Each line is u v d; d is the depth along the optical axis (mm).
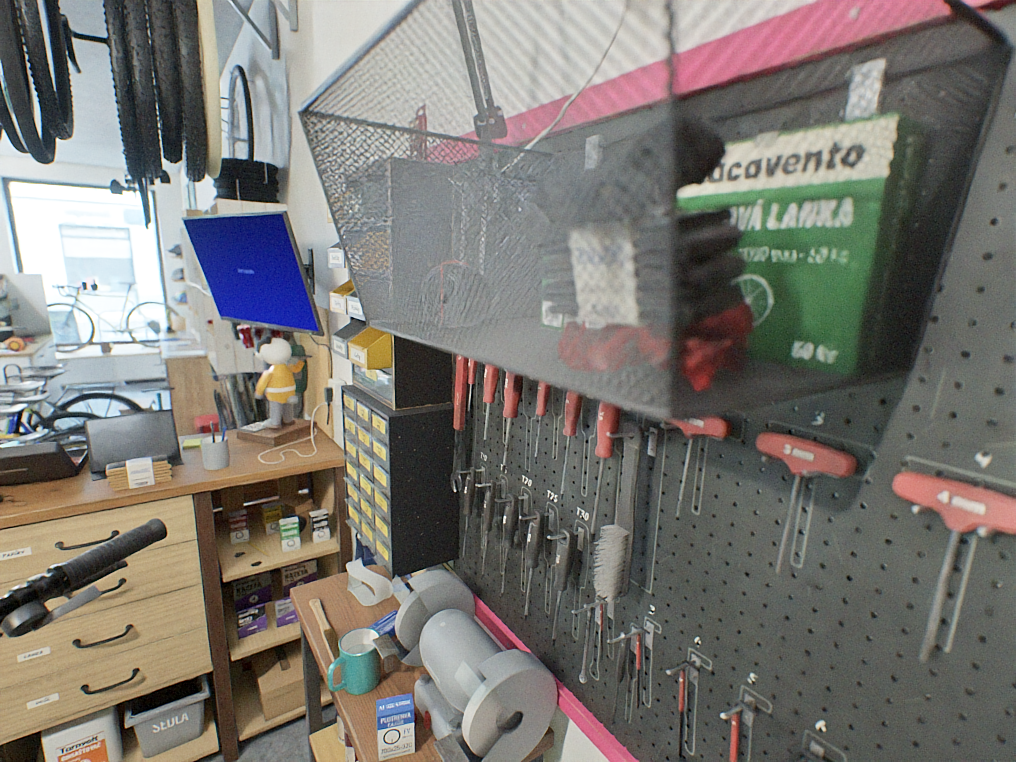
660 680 725
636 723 774
